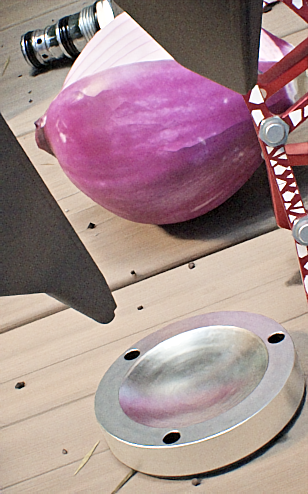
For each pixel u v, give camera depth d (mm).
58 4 614
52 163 457
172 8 173
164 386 306
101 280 163
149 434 286
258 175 398
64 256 145
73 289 153
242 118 347
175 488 285
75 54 528
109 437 292
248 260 357
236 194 392
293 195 287
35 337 360
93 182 355
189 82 341
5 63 562
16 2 639
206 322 317
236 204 387
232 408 284
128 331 347
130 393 304
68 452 309
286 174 286
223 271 357
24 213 128
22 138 485
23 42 532
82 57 391
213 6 167
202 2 168
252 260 356
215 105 343
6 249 128
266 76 306
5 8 637
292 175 286
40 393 335
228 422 280
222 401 293
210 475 285
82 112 346
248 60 177
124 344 342
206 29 173
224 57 178
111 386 307
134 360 313
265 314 332
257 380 291
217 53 178
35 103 512
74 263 149
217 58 179
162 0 173
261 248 360
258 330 306
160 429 286
